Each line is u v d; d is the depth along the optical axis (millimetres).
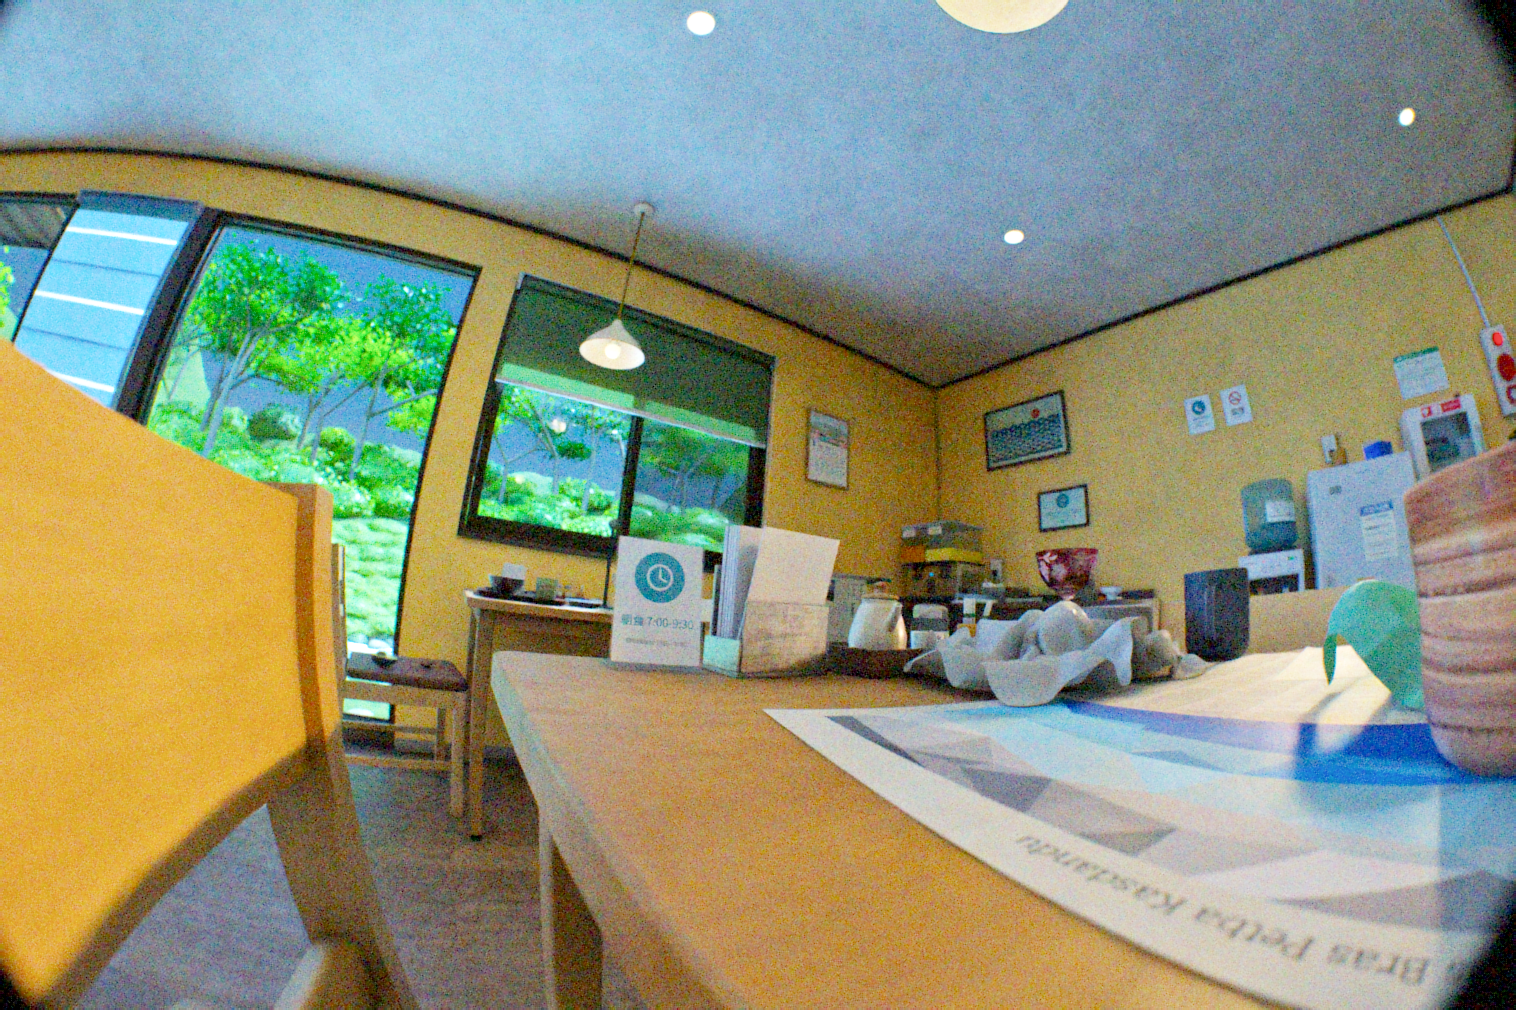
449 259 2055
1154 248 1828
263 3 736
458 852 1013
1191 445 2030
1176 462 2098
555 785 134
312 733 143
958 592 2793
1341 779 64
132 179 1049
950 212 1970
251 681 112
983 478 3229
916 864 89
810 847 100
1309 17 440
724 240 2353
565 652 2068
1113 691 294
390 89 1330
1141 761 136
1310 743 99
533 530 2148
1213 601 379
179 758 66
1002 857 87
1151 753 143
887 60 1294
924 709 274
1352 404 1238
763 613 406
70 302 893
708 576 2491
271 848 684
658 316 2545
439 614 1821
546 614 1311
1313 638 403
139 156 1051
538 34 1224
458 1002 487
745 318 2882
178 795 60
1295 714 139
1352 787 57
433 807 1230
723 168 1885
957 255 2246
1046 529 2736
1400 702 91
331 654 172
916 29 1154
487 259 2137
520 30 1196
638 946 71
